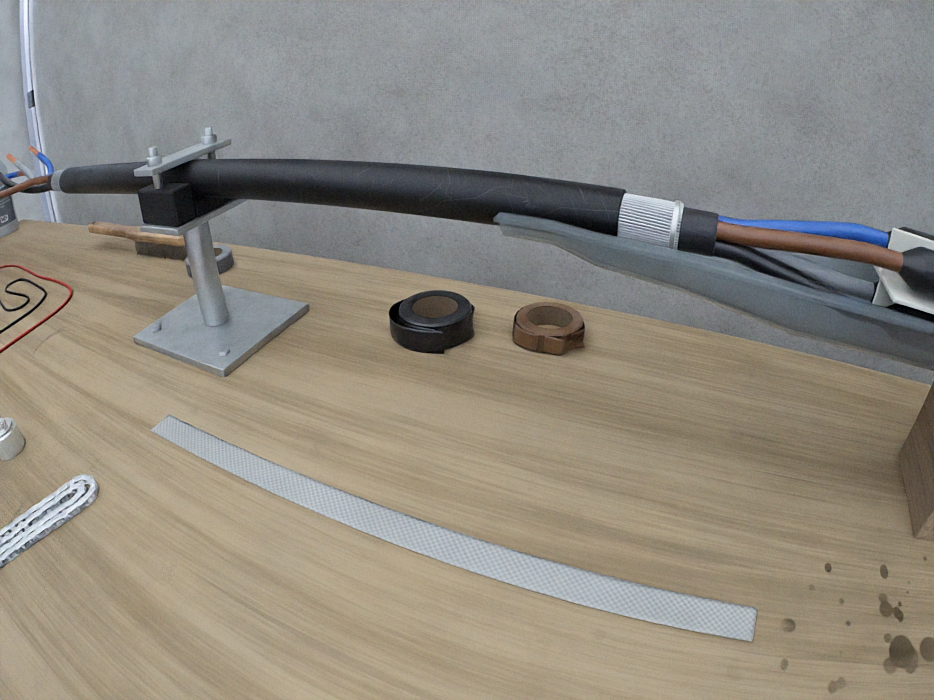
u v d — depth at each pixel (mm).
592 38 632
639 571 278
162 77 928
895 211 568
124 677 202
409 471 346
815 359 446
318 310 521
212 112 927
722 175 659
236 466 343
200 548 284
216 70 872
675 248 284
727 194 669
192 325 485
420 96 767
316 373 434
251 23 794
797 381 419
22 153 1200
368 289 555
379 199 336
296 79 826
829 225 258
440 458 356
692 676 220
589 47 640
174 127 984
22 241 800
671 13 572
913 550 258
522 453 360
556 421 386
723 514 308
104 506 301
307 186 352
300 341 474
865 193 579
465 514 317
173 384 419
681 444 362
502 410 397
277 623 248
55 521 276
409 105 782
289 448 361
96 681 195
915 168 525
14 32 982
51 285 606
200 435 367
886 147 534
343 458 355
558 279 839
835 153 573
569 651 239
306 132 874
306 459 353
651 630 245
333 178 343
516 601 265
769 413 386
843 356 703
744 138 621
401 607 262
